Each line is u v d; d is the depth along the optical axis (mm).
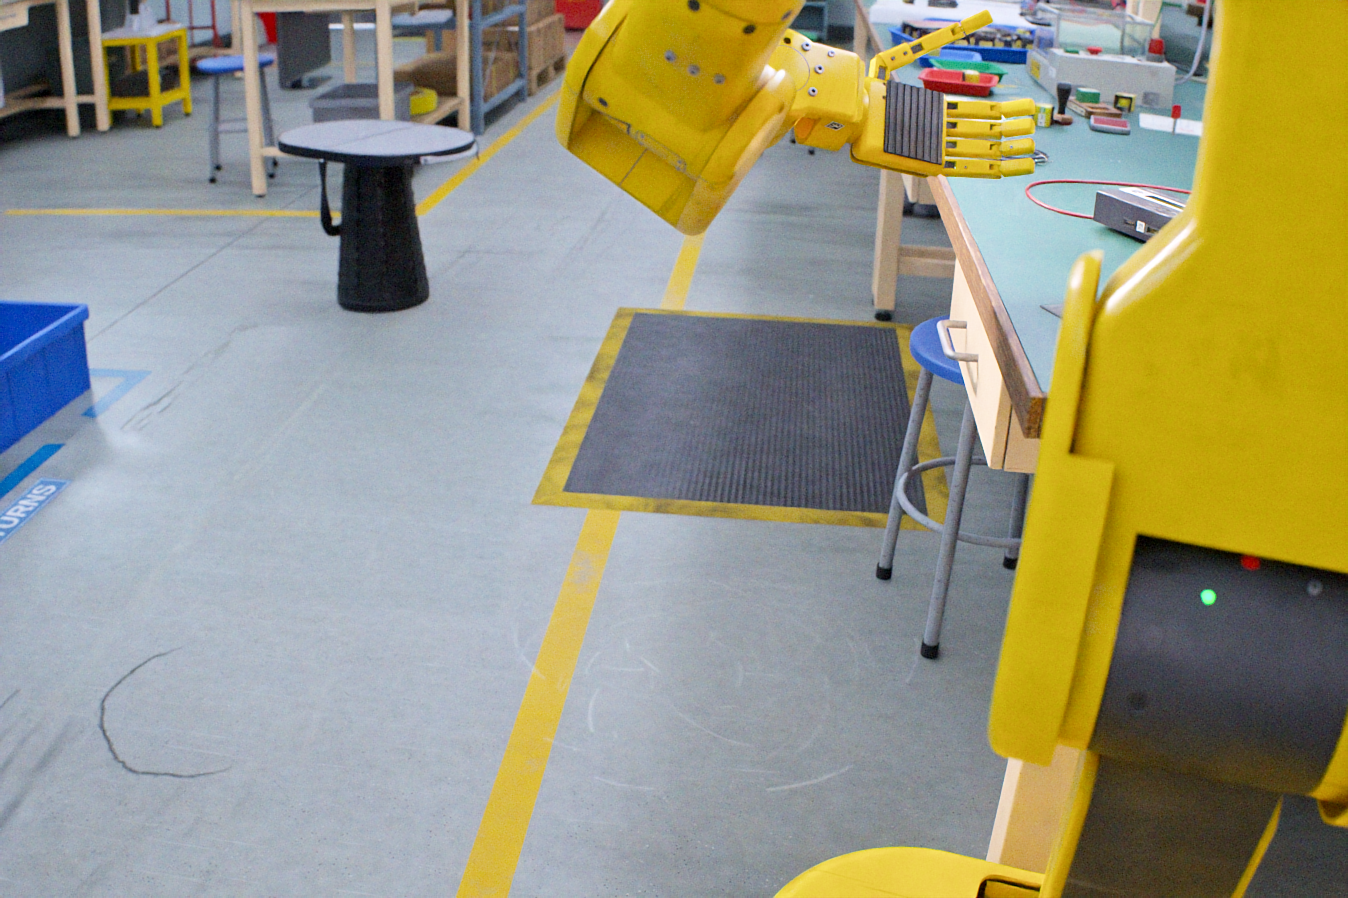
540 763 1621
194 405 2648
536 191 4449
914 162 1092
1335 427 505
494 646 1865
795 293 3447
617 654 1858
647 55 694
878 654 1875
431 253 3717
